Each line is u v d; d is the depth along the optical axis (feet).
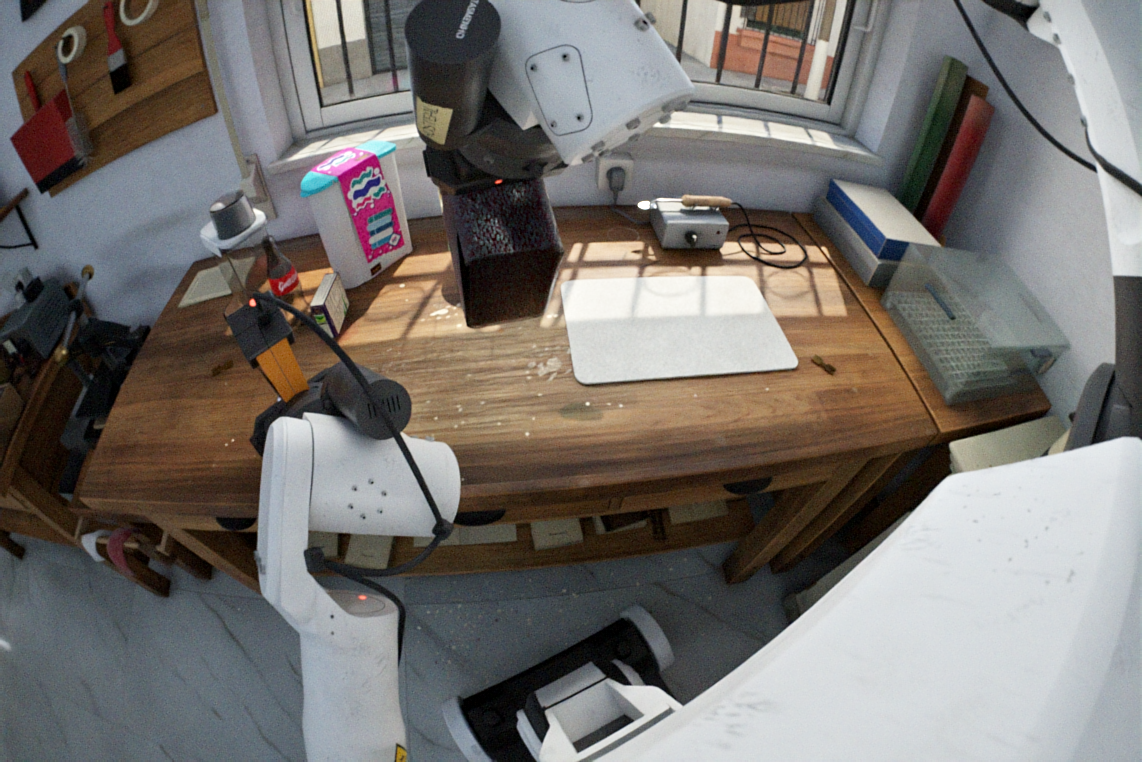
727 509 4.144
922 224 3.039
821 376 2.282
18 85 0.905
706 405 2.133
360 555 3.661
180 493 1.671
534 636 4.039
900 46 2.339
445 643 3.932
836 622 0.249
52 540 3.077
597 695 1.805
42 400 2.121
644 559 4.566
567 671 3.309
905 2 2.071
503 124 0.689
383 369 2.194
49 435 2.289
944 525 0.276
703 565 4.530
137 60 1.495
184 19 1.463
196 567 3.750
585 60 0.468
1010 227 2.487
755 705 0.216
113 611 3.366
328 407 0.966
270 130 2.362
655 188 3.241
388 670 0.787
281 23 2.005
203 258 2.934
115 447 1.769
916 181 2.884
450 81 0.462
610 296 2.554
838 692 0.195
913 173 2.867
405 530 0.896
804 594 3.798
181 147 2.181
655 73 0.479
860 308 2.674
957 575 0.223
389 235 2.572
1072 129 1.572
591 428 2.031
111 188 2.135
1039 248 2.234
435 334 2.352
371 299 2.518
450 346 2.302
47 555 3.451
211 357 2.211
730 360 2.295
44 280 2.363
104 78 1.437
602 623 4.145
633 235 2.986
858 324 2.572
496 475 1.870
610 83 0.477
